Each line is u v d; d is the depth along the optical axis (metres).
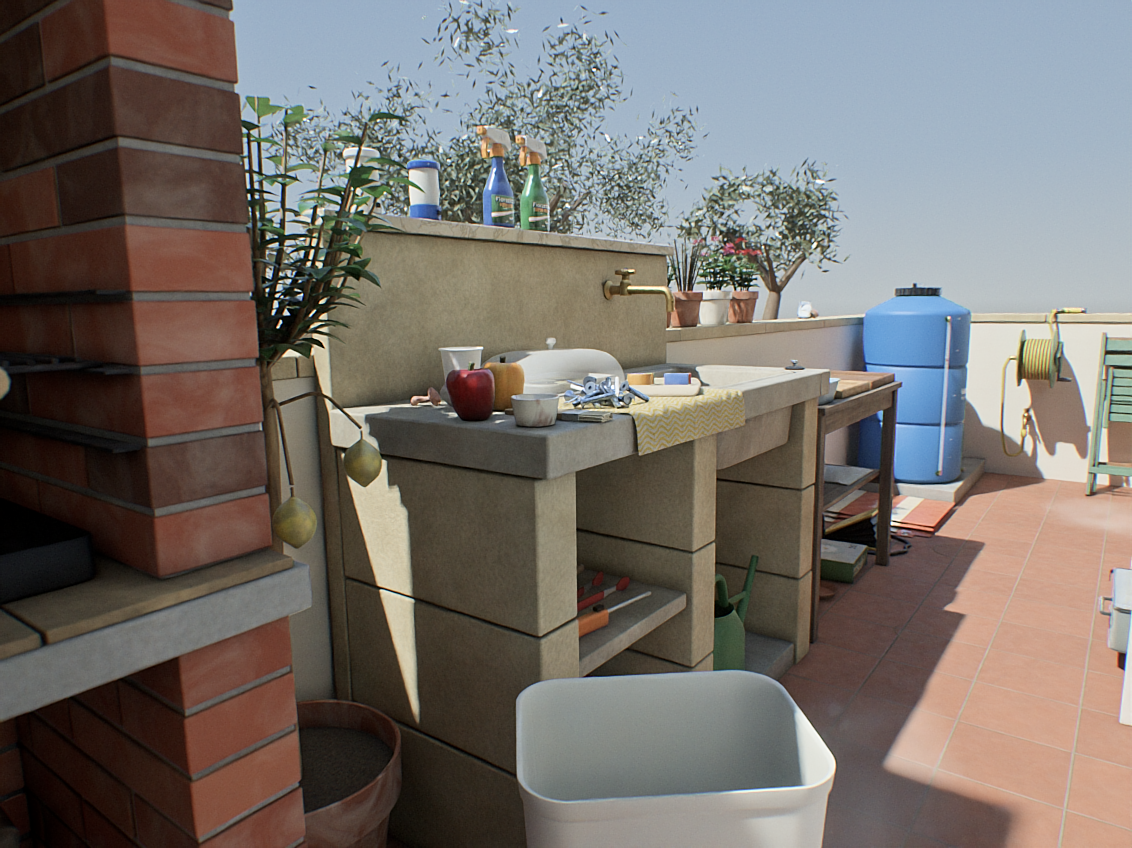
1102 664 2.207
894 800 1.621
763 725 1.139
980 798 1.622
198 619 0.703
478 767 1.346
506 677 1.275
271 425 1.161
